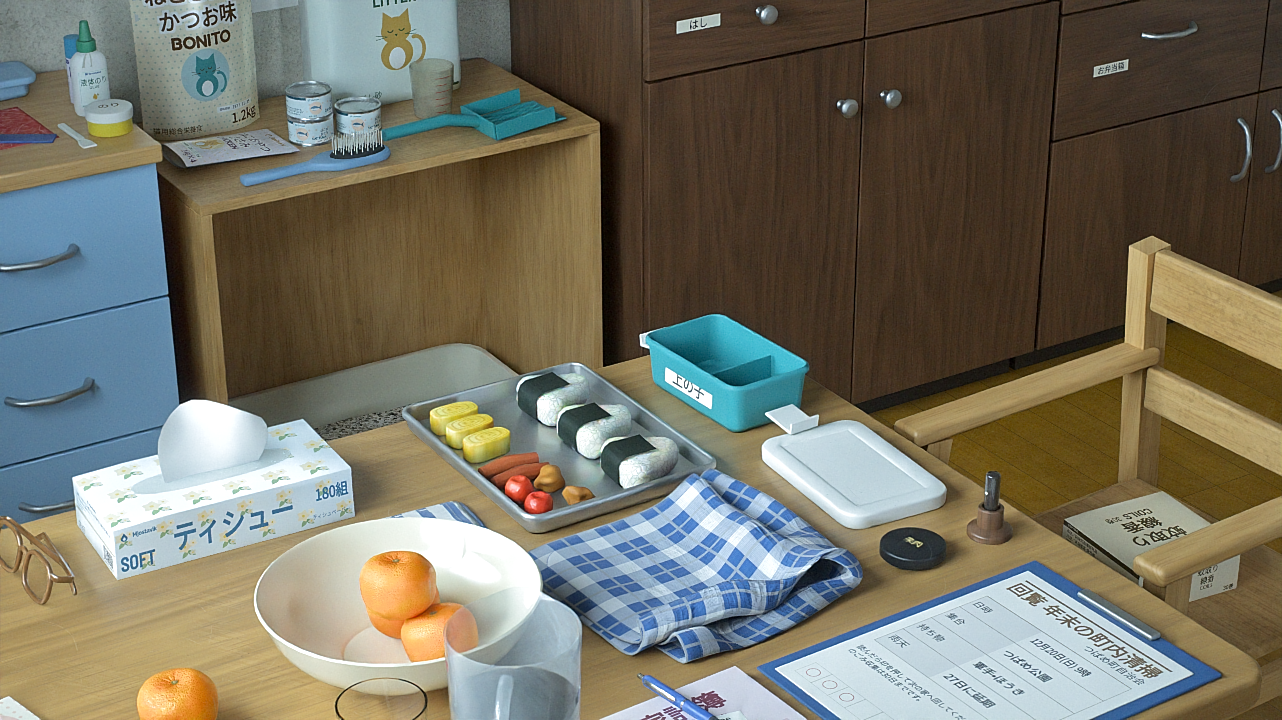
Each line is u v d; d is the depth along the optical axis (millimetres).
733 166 3481
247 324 3599
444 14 3449
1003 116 3740
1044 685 1894
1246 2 3947
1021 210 3839
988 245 3827
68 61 3133
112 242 3044
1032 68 3736
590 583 2027
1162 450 3780
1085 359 2510
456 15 3468
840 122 3562
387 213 3661
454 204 3722
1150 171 3971
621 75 3401
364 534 2005
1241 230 4153
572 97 3544
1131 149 3926
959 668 1917
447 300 3782
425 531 2011
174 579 2058
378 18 3391
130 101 3379
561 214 3519
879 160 3633
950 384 3981
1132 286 2509
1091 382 2484
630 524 2124
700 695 1868
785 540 2038
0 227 2953
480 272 3797
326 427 3694
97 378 3104
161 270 3097
